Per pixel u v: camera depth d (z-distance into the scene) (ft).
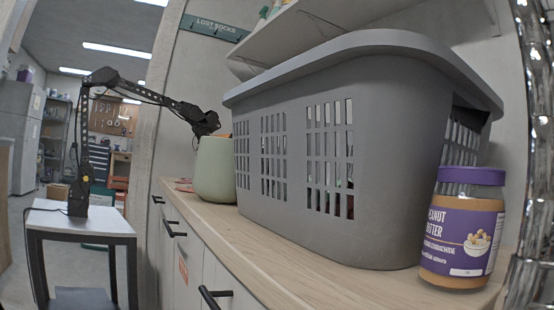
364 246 0.961
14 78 9.982
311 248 1.179
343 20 2.812
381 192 0.925
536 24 0.374
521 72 1.330
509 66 1.418
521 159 1.310
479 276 0.643
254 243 1.222
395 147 0.898
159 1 7.284
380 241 0.940
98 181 16.419
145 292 3.788
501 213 0.667
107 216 3.167
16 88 8.783
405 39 0.792
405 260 0.957
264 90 1.558
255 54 4.146
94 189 6.962
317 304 0.659
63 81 16.179
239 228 1.483
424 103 0.879
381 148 0.914
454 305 0.599
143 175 3.913
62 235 2.189
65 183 15.633
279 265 0.960
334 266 1.000
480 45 1.635
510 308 0.339
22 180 9.153
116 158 16.884
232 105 2.011
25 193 9.949
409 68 0.860
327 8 2.623
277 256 1.068
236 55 4.257
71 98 16.593
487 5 1.434
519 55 1.336
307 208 1.210
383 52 0.861
